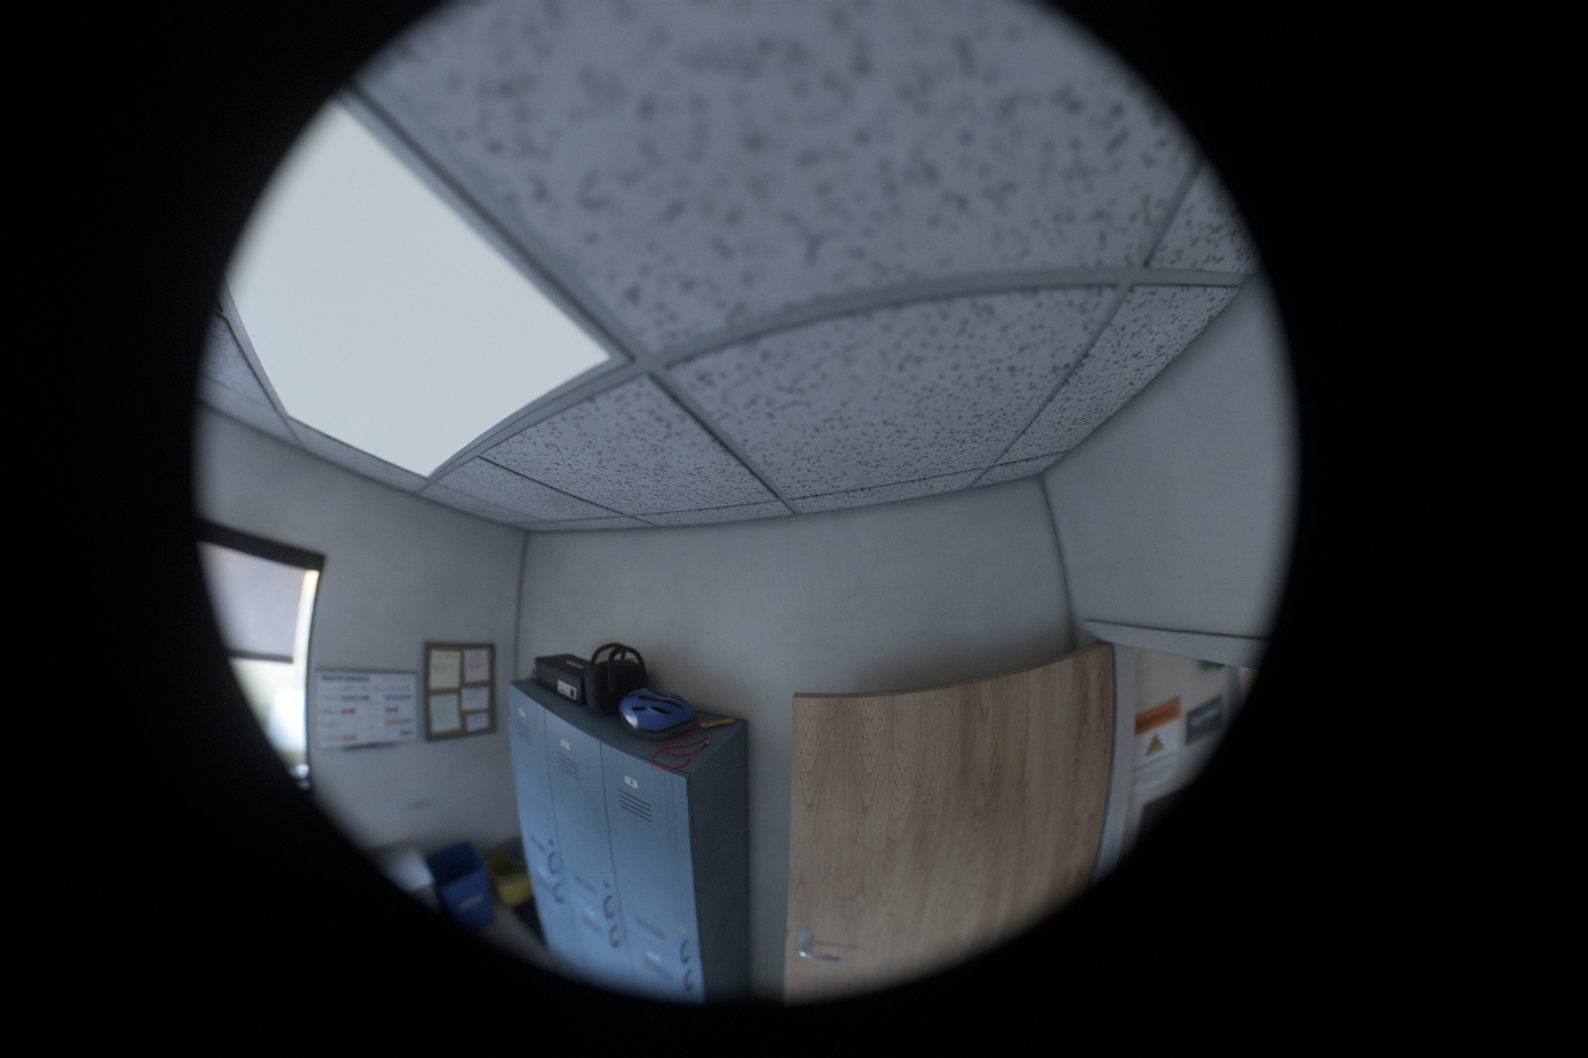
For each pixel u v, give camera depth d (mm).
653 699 708
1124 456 337
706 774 494
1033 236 135
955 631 663
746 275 218
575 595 1271
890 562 836
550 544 1497
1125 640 269
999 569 675
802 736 541
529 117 76
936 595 734
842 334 277
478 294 193
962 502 807
